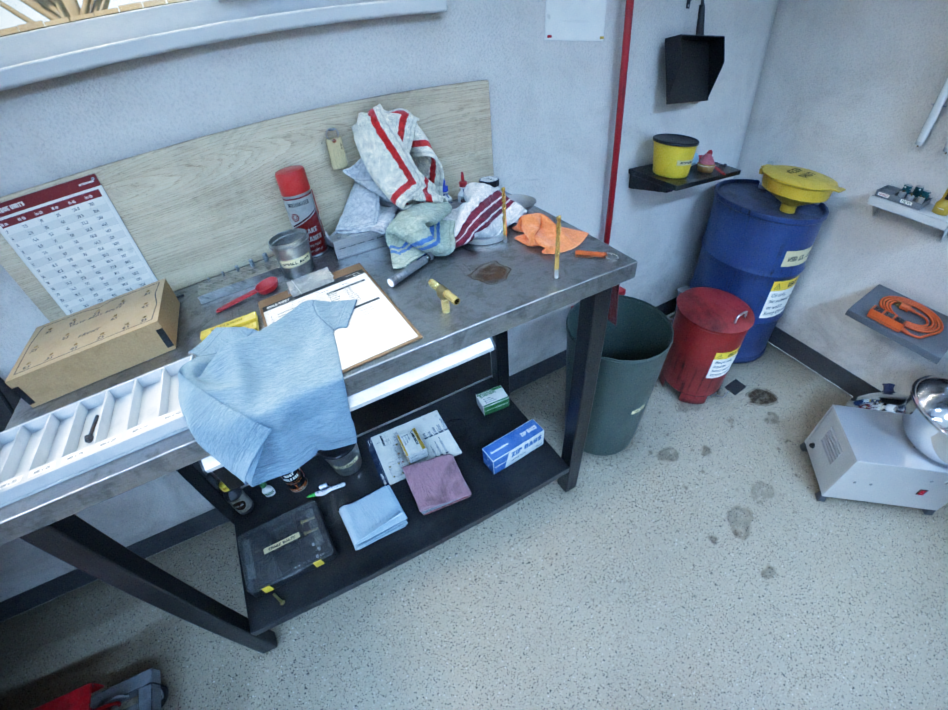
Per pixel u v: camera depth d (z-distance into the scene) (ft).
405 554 3.538
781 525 3.949
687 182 4.100
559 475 4.124
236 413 1.729
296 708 3.012
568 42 3.248
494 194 3.001
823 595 3.356
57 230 2.135
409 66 2.781
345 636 3.482
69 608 3.589
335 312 2.312
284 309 2.406
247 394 1.799
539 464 4.192
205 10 2.070
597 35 3.326
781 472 4.431
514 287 2.418
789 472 4.417
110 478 1.535
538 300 2.313
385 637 3.473
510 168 3.749
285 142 2.613
